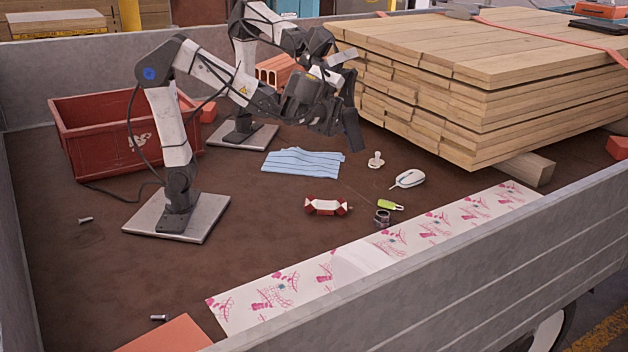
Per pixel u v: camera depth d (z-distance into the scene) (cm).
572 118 154.8
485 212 127.1
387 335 63.3
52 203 123.1
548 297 94.7
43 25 365.5
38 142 155.5
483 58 133.9
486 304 78.0
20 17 372.4
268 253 108.0
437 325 70.8
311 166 146.3
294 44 123.3
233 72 100.4
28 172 137.3
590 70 148.2
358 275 84.3
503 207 129.7
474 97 125.3
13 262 79.8
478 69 123.0
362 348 61.0
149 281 98.1
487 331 83.7
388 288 57.6
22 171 137.7
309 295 96.1
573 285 100.7
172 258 105.1
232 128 167.9
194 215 117.8
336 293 54.7
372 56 156.3
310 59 119.7
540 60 134.5
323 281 100.1
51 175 136.2
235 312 91.2
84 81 171.1
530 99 134.1
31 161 143.4
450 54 136.7
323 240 113.2
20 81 159.7
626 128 179.1
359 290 55.3
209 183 135.6
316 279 100.6
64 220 116.5
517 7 229.0
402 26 172.6
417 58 139.1
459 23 182.9
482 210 127.9
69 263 102.2
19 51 155.7
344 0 599.6
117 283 97.2
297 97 102.1
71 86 169.4
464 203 130.8
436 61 134.3
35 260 102.6
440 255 61.8
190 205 118.1
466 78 126.6
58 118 130.7
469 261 66.9
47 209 120.5
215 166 145.1
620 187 90.4
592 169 153.2
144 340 78.1
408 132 149.2
